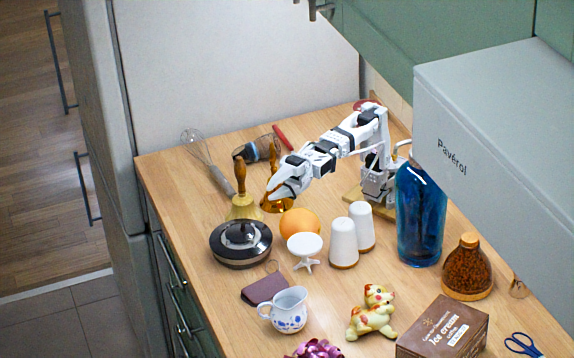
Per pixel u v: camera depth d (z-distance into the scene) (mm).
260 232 1999
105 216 2942
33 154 3994
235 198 2064
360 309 1851
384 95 2378
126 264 2684
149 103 2269
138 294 2585
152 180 2233
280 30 2287
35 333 3140
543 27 1034
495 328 1785
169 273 2537
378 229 2040
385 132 1953
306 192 2160
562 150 881
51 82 4472
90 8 2087
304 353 1738
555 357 1715
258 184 2195
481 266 1821
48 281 3346
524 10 1062
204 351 2379
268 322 1838
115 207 2534
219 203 2147
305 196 2148
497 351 1738
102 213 3024
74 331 3138
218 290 1919
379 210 2071
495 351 1739
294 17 2281
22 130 4151
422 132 1042
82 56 2362
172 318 2661
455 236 2006
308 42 2333
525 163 868
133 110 2264
